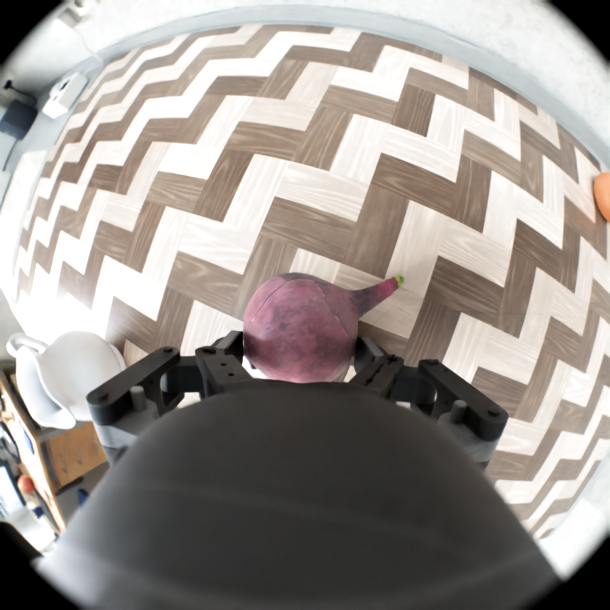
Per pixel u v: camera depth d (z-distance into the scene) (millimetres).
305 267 200
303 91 203
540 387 170
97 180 236
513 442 172
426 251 188
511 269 178
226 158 211
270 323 133
